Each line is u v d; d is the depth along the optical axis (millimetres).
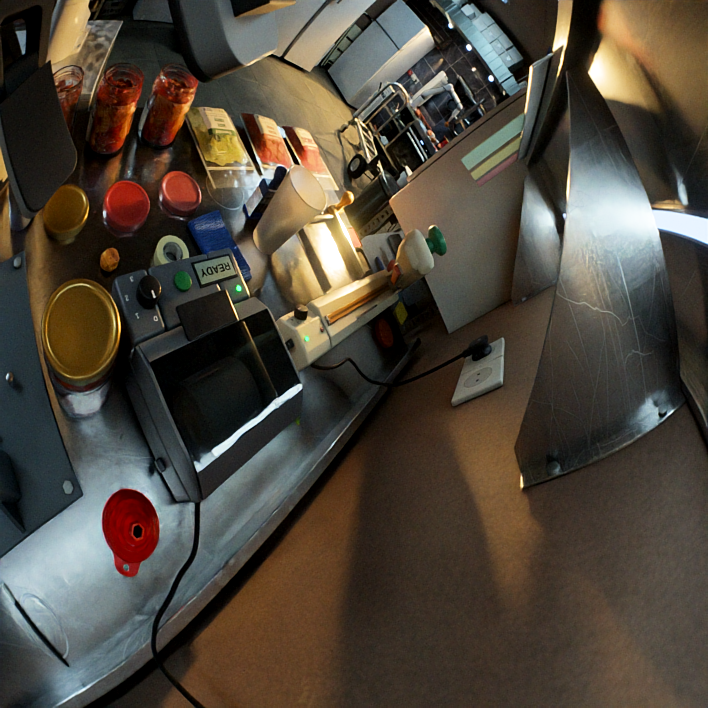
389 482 347
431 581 180
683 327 109
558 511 153
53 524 187
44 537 170
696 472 51
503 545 166
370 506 324
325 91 3836
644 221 108
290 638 195
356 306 641
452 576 173
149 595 246
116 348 214
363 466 433
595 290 146
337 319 576
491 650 106
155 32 1568
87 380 188
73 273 284
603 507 122
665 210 92
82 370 185
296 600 239
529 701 62
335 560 268
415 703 102
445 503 249
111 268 321
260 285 538
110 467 268
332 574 250
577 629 76
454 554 190
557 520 148
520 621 109
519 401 306
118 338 217
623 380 144
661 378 120
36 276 237
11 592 82
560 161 349
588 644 62
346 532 303
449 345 734
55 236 263
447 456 316
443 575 179
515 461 230
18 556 123
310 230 645
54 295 174
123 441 290
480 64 3443
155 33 1566
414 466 344
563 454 184
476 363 476
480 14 2588
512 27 2255
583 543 117
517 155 478
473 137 648
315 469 435
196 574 295
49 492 191
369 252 1381
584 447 172
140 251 373
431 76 3955
